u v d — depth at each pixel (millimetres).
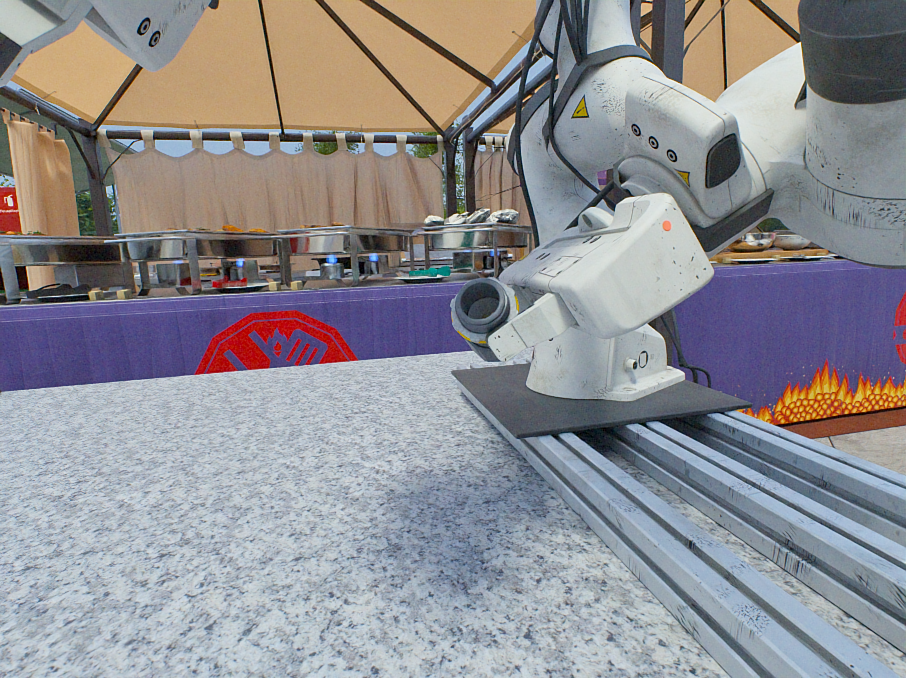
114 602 343
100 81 3398
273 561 383
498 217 2173
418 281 1968
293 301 1810
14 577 375
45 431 708
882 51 199
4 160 6220
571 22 529
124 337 1690
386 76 3870
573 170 587
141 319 1694
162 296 1765
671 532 342
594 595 332
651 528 337
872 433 2505
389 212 4773
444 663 282
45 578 373
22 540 426
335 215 4604
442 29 2915
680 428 602
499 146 4786
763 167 292
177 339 1730
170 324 1718
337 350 1873
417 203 4674
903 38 191
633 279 235
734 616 258
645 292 237
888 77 205
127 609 336
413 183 4640
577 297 240
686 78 4415
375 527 425
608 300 234
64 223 3425
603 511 385
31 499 501
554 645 291
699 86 4530
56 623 325
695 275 243
